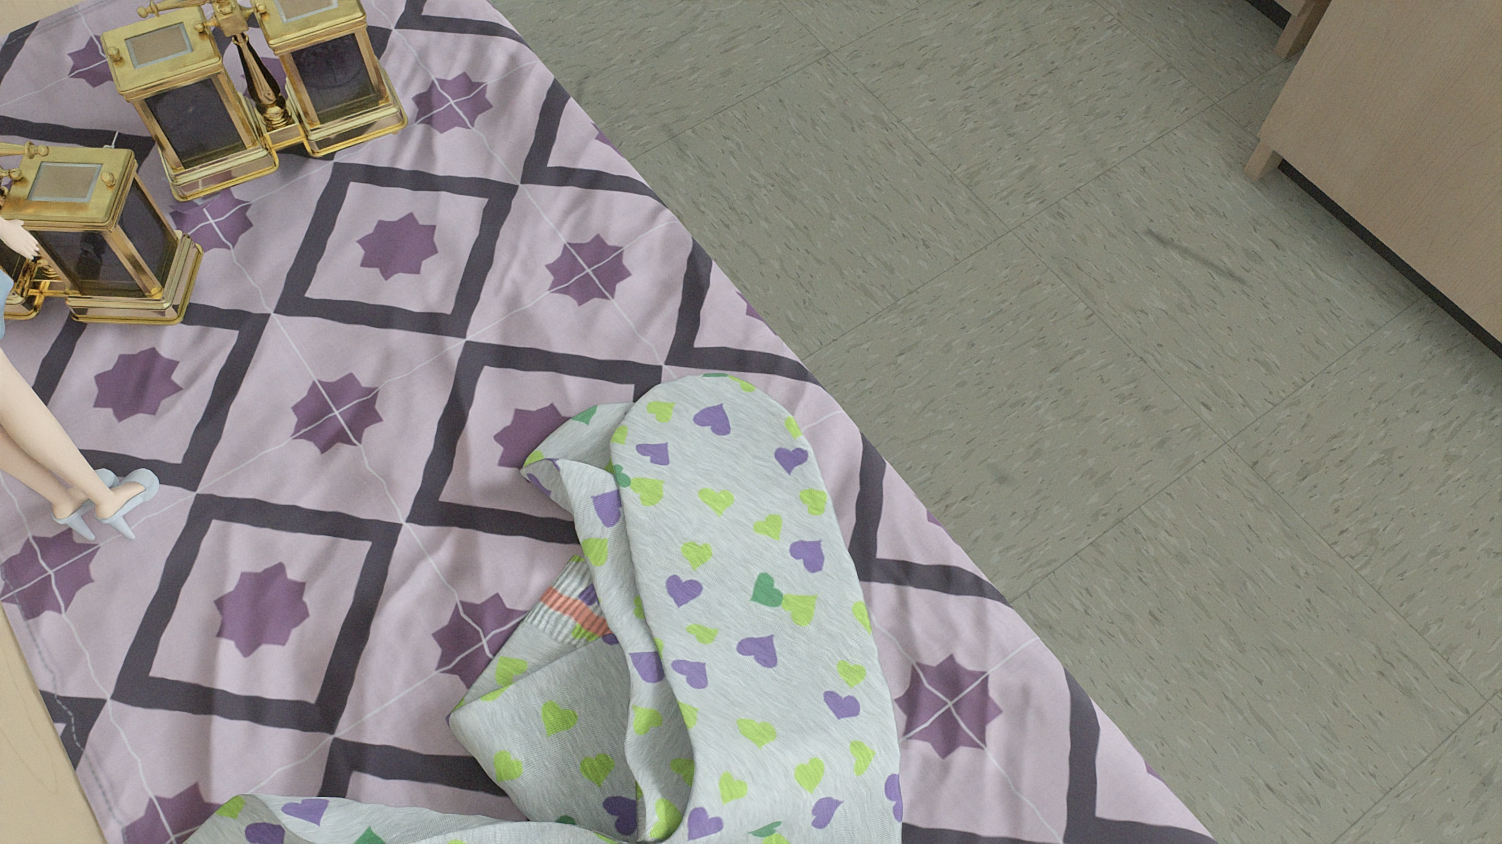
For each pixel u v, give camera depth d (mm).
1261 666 1061
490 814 389
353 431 453
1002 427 1168
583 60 1380
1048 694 408
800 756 378
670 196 1291
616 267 490
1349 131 1155
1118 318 1230
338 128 501
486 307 481
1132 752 403
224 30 455
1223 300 1243
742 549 425
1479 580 1103
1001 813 393
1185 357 1209
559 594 423
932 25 1418
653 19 1413
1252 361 1209
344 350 470
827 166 1315
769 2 1430
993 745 402
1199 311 1236
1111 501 1133
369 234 496
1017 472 1145
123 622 417
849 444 452
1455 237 1119
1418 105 1080
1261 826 997
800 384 465
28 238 309
